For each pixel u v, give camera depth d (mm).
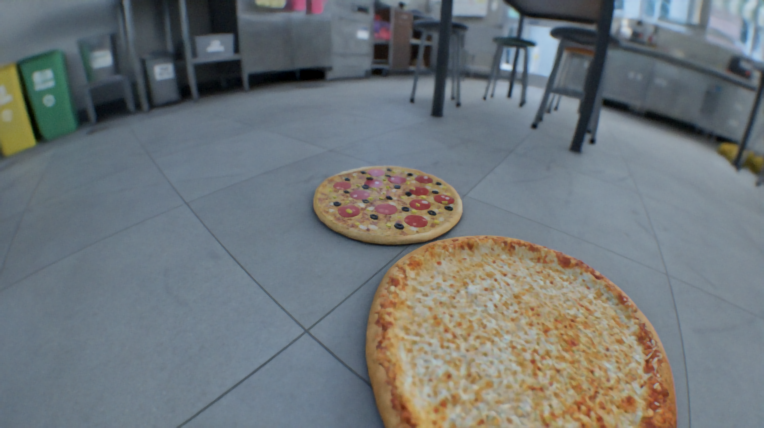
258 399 197
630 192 585
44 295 240
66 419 132
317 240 395
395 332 246
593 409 169
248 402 193
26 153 900
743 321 208
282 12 1962
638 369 191
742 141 1022
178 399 183
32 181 574
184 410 176
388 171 597
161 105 1619
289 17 2026
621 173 708
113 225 399
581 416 166
